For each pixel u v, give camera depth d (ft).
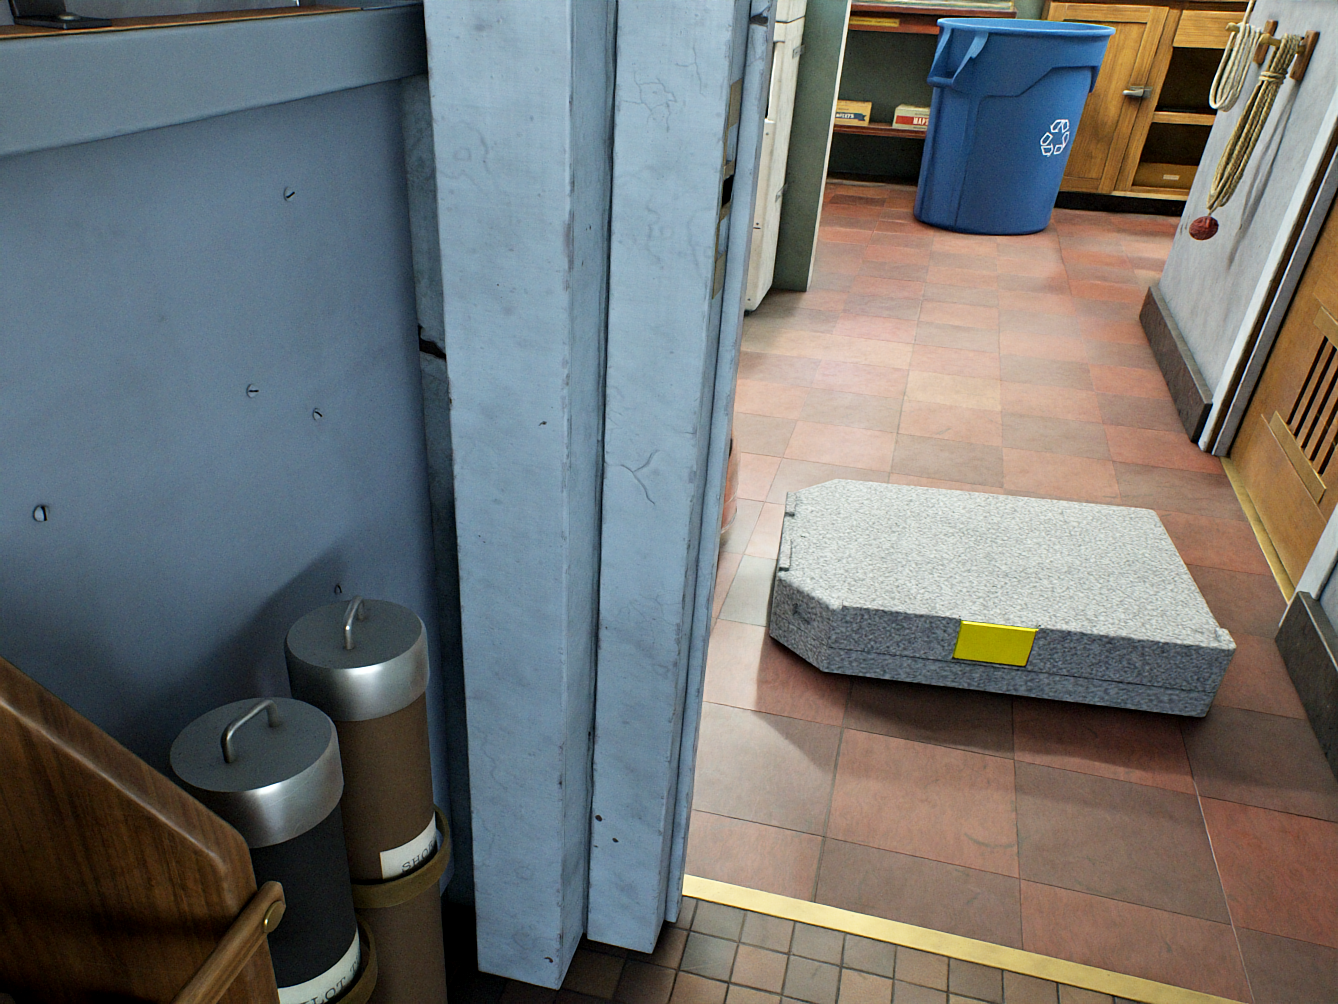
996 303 11.368
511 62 2.147
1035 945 4.032
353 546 2.683
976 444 8.095
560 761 3.165
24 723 1.331
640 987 3.791
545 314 2.415
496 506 2.731
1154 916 4.183
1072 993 3.857
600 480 2.901
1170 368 9.341
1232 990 3.910
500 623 2.937
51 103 1.445
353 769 2.236
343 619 2.125
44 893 1.525
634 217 2.488
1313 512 6.298
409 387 2.817
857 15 15.442
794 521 5.970
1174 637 5.110
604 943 3.946
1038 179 13.713
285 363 2.237
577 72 2.169
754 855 4.353
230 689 2.275
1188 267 9.825
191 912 1.464
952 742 5.028
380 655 2.127
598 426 2.817
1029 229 14.113
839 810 4.601
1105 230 14.544
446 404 2.914
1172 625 5.201
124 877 1.458
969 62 13.060
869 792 4.706
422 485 3.014
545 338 2.447
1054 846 4.478
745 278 2.711
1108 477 7.674
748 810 4.575
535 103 2.177
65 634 1.776
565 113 2.173
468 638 2.995
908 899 4.191
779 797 4.653
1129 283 12.247
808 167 10.800
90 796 1.379
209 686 2.198
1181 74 15.739
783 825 4.507
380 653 2.133
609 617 3.134
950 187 13.956
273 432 2.242
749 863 4.315
